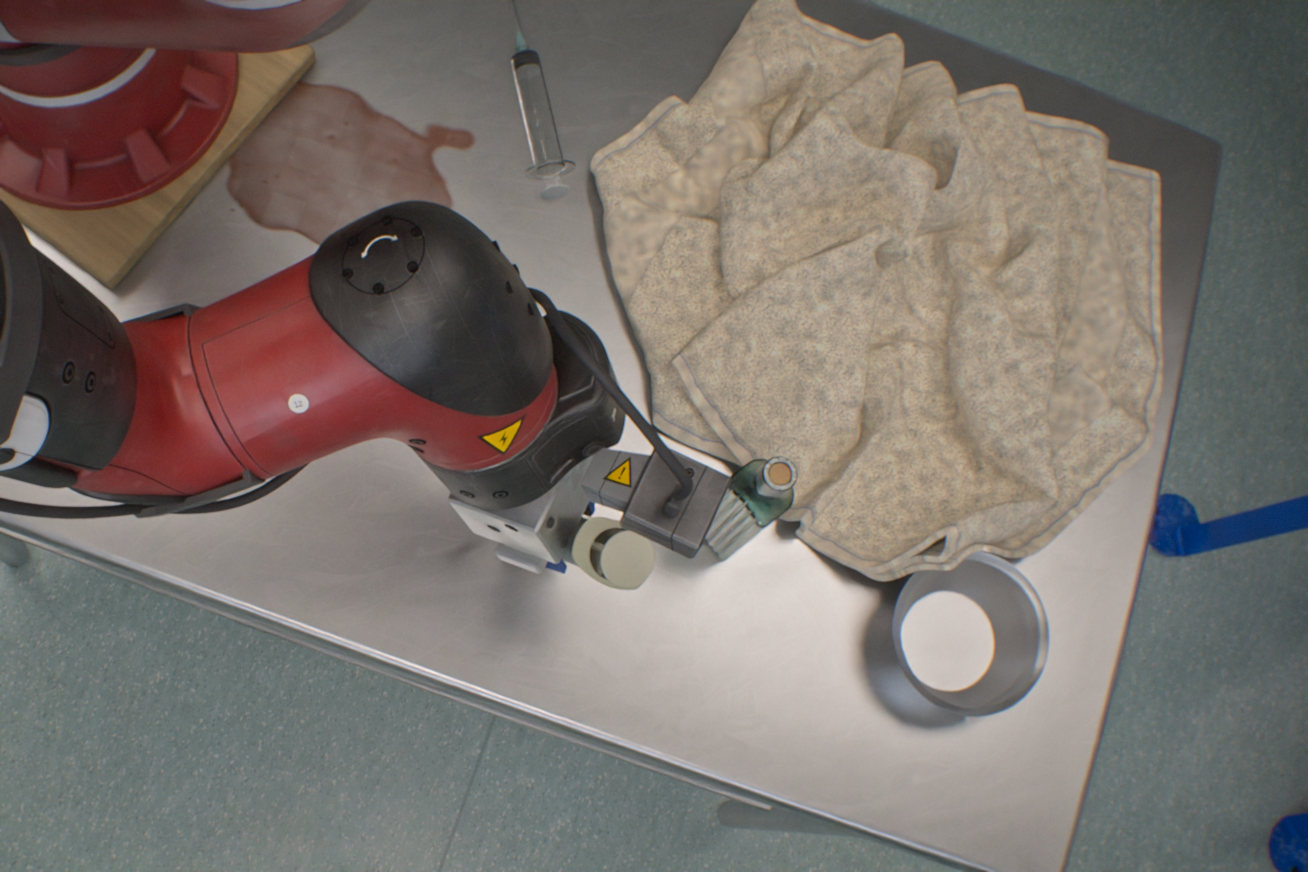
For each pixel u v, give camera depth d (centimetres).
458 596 87.2
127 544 87.7
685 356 87.3
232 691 171.4
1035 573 87.8
